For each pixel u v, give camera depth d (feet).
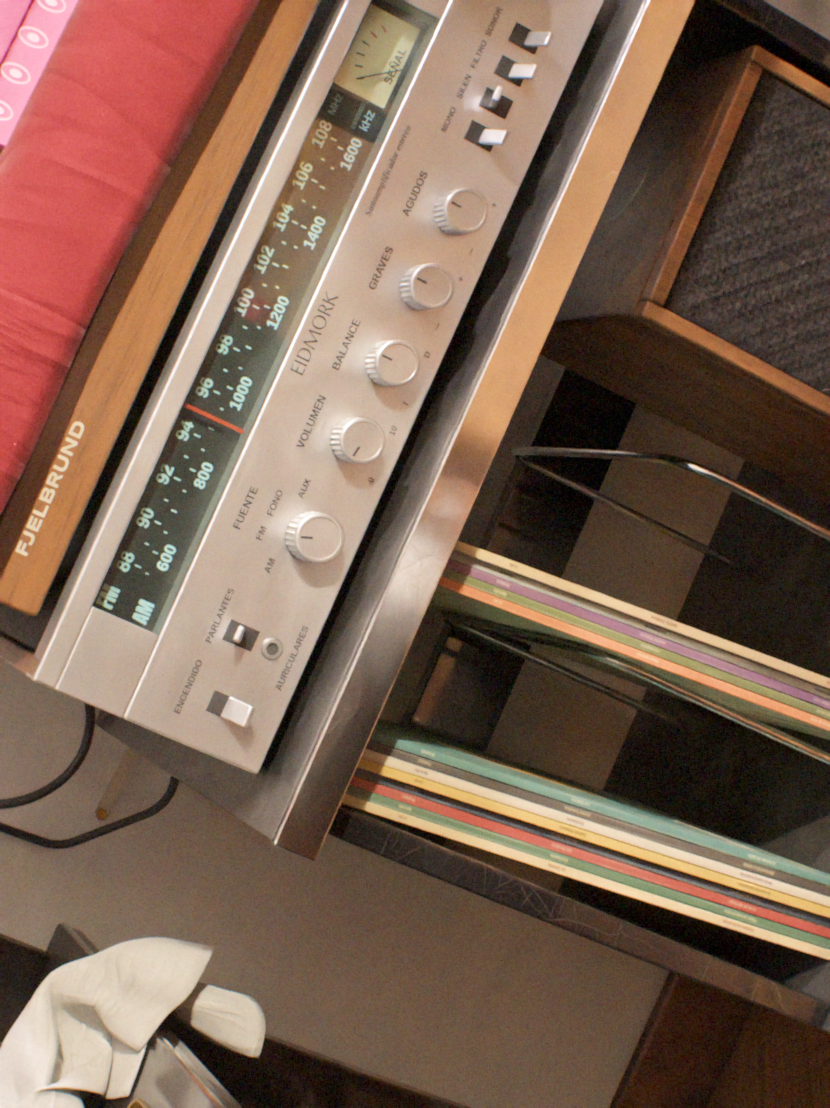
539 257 3.607
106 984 4.164
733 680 3.981
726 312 3.872
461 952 5.441
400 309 3.642
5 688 5.023
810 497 4.901
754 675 4.002
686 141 3.954
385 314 3.634
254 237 3.552
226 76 3.539
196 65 3.428
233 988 5.253
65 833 5.092
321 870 5.306
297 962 5.302
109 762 5.116
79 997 4.153
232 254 3.542
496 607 3.825
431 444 3.652
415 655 5.346
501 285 3.677
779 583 4.865
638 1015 5.616
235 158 3.553
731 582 5.064
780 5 5.552
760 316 3.895
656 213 3.937
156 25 3.407
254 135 3.563
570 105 3.754
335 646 3.652
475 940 5.451
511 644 4.814
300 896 5.293
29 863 5.069
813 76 3.947
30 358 3.365
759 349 3.898
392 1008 5.391
